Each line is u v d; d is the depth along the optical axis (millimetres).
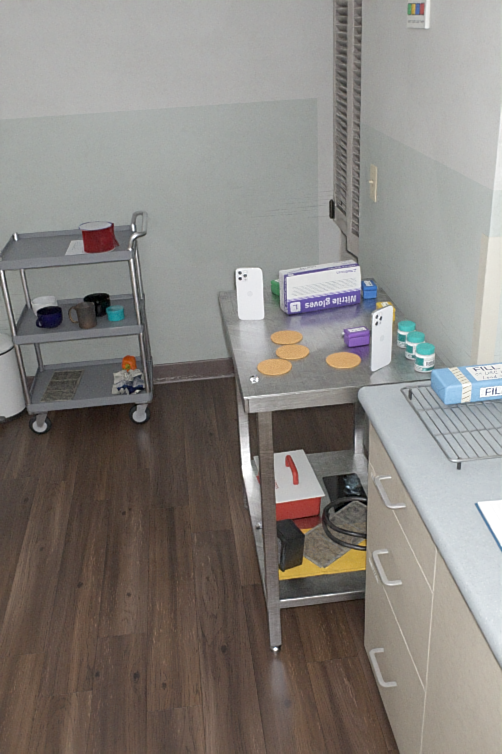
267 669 2110
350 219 3001
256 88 3235
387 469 1590
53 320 3204
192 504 2838
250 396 1766
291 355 1951
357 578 2137
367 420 2878
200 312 3662
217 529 2693
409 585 1504
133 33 3087
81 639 2250
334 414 3403
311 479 2446
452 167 1761
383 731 1911
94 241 3055
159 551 2599
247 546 2599
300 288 2191
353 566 2182
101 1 3023
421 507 1294
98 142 3260
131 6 3043
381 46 2229
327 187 3460
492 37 1485
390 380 1801
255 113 3280
